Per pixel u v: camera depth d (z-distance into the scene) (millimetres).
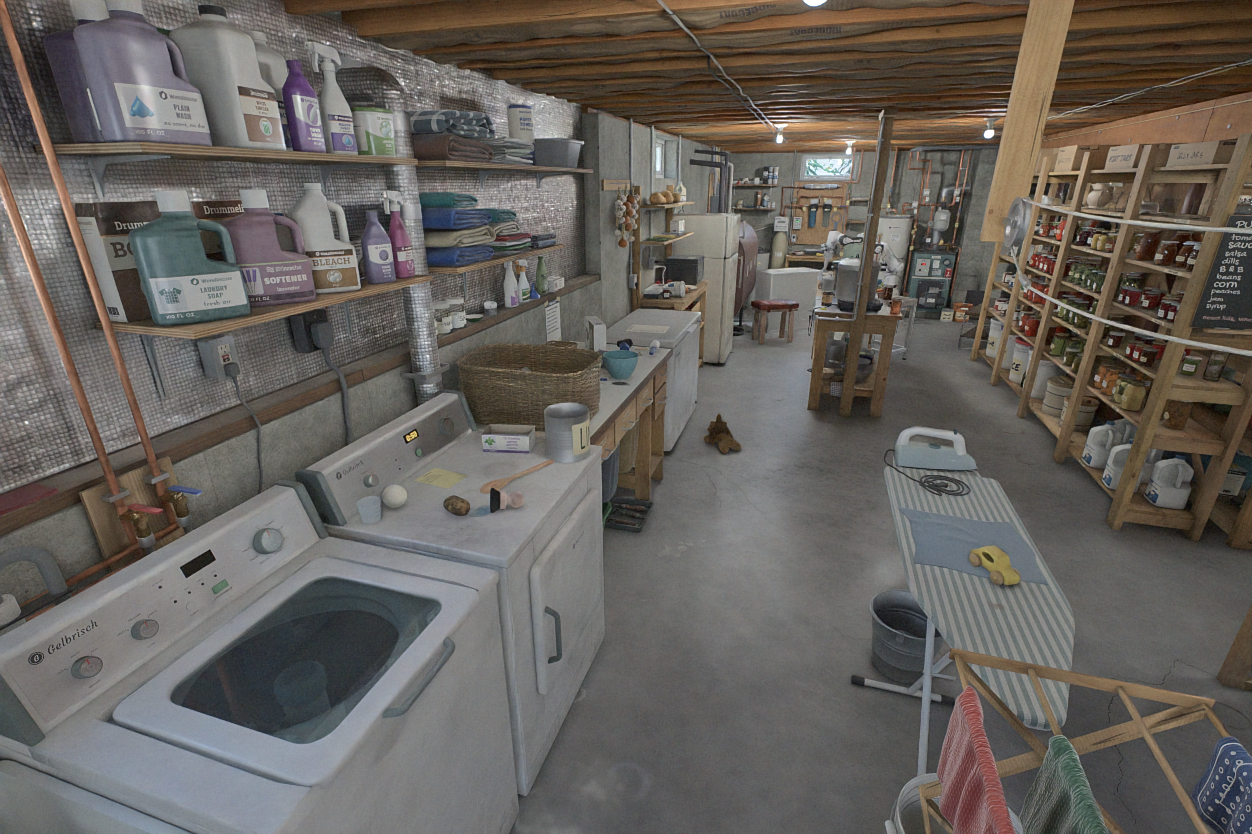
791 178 8931
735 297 6644
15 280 1207
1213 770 891
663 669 2359
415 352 2204
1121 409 3448
